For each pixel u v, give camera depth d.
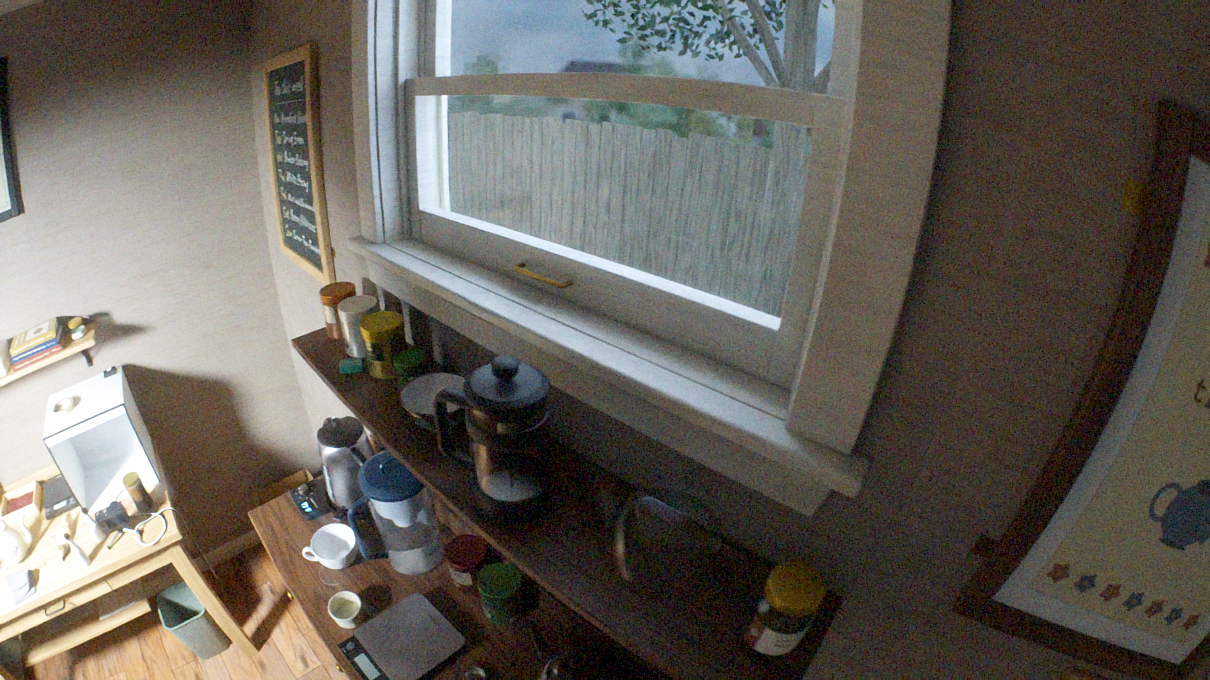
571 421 0.726
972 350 0.343
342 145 0.979
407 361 0.819
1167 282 0.193
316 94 1.002
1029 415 0.314
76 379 1.127
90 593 0.838
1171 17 0.128
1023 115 0.261
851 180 0.364
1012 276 0.304
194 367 1.525
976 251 0.321
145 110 1.120
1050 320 0.287
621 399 0.620
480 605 0.947
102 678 0.970
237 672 1.287
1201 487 0.170
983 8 0.252
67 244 1.018
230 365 1.649
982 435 0.350
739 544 0.581
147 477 1.217
